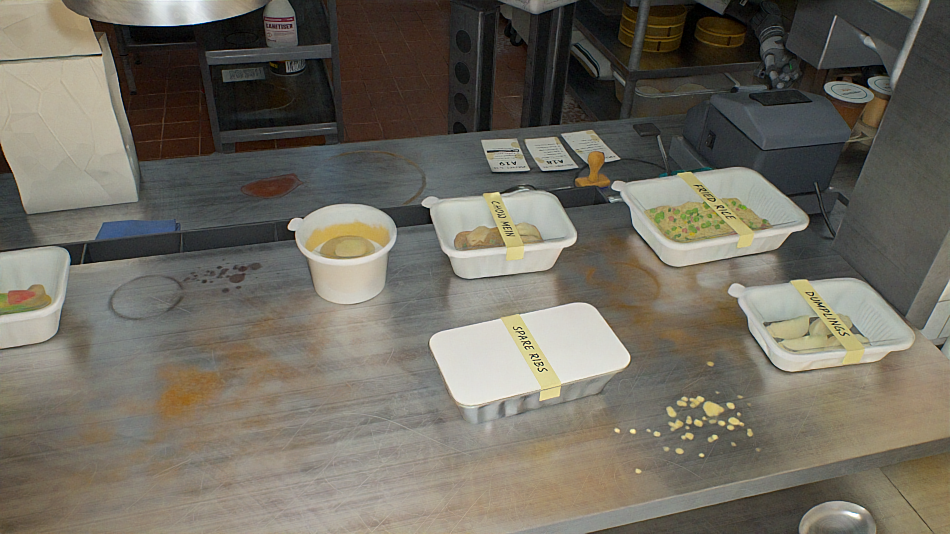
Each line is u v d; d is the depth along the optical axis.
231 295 0.944
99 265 0.979
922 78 0.907
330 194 1.413
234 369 0.847
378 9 4.746
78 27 1.135
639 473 0.761
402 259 1.019
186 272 0.975
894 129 0.957
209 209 1.357
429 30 4.512
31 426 0.771
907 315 0.977
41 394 0.805
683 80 3.504
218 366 0.849
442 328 0.915
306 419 0.796
